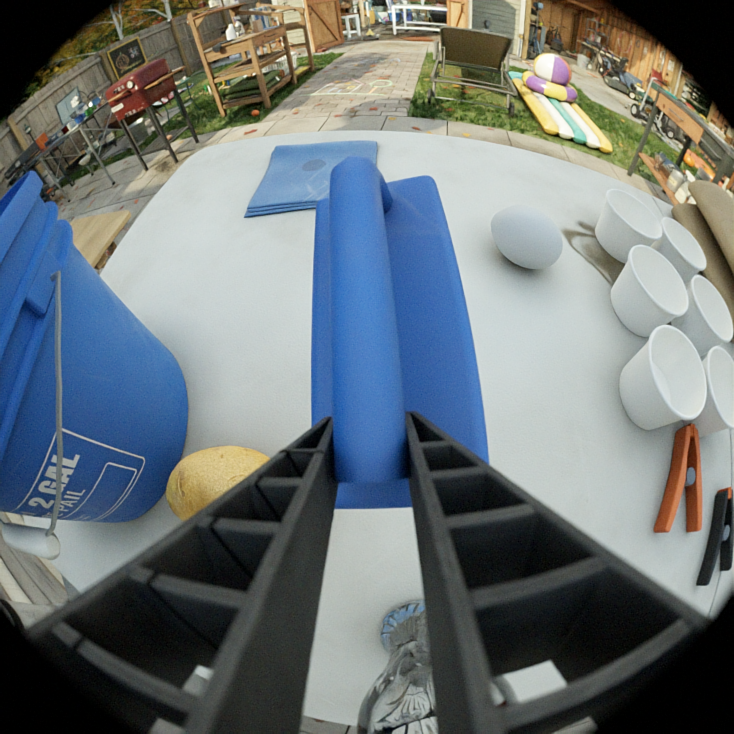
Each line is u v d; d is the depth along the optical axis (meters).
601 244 0.317
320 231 0.141
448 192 0.368
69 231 0.136
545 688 0.134
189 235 0.379
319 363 0.120
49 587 0.587
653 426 0.208
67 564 0.201
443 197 0.364
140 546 0.218
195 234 0.378
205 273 0.343
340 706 0.151
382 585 0.201
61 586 0.607
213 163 0.468
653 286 0.265
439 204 0.129
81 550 0.211
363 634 0.184
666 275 0.240
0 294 0.074
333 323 0.080
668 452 0.209
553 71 1.689
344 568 0.209
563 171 0.391
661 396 0.178
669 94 0.733
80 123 1.356
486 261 0.315
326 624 0.189
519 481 0.224
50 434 0.115
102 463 0.159
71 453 0.132
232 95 2.142
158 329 0.316
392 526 0.220
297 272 0.327
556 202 0.355
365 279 0.080
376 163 0.407
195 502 0.185
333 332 0.079
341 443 0.071
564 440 0.232
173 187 0.452
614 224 0.278
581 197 0.361
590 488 0.212
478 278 0.306
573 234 0.328
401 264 0.123
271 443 0.254
